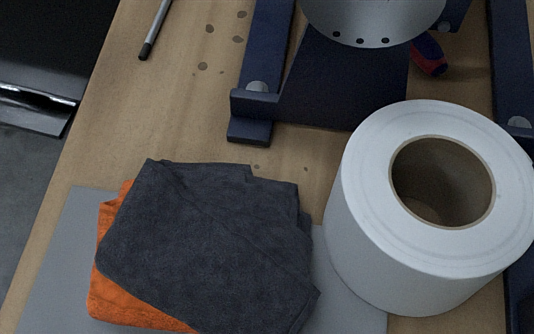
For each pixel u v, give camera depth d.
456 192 0.477
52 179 0.527
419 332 0.470
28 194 1.504
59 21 1.270
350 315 0.470
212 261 0.421
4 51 1.442
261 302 0.421
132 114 0.566
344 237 0.434
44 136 1.595
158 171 0.462
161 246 0.428
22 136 1.592
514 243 0.396
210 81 0.590
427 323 0.474
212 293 0.418
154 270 0.419
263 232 0.449
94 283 0.445
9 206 1.485
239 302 0.420
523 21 0.634
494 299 0.486
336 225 0.446
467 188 0.459
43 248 0.493
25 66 1.478
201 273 0.418
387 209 0.403
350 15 0.391
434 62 0.583
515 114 0.569
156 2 0.643
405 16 0.384
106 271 0.424
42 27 1.307
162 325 0.442
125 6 0.638
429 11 0.378
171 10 0.638
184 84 0.587
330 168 0.544
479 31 0.640
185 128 0.560
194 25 0.628
